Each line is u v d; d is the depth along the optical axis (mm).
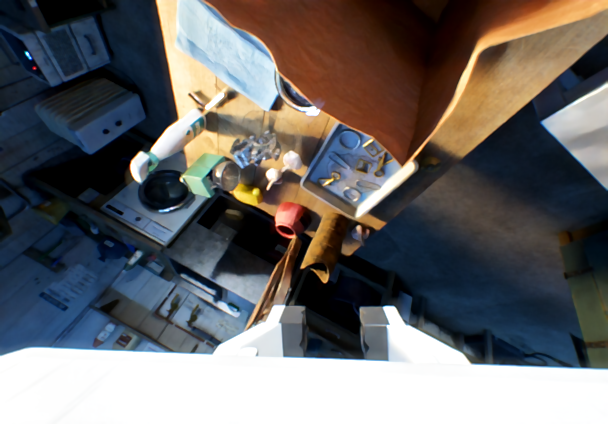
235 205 2341
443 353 70
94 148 1806
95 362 63
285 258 417
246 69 559
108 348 1989
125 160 2401
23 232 2103
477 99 428
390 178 619
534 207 1363
